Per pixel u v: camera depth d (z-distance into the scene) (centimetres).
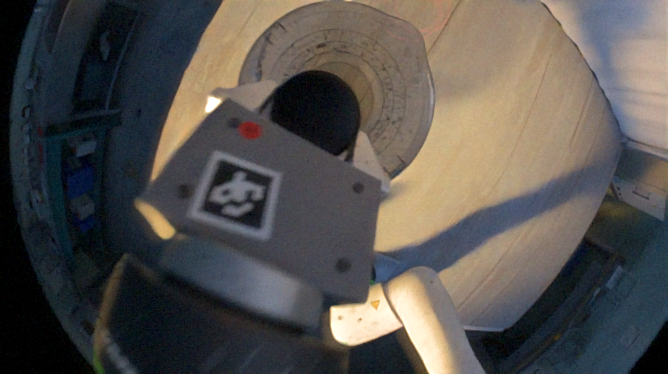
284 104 15.4
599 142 75.1
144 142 129.0
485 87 64.1
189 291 5.0
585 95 69.6
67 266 55.4
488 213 72.0
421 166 66.1
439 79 62.3
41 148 38.0
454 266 74.7
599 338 79.5
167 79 124.4
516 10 60.7
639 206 85.4
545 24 62.5
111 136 123.2
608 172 80.1
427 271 50.7
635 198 85.4
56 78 43.4
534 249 79.6
